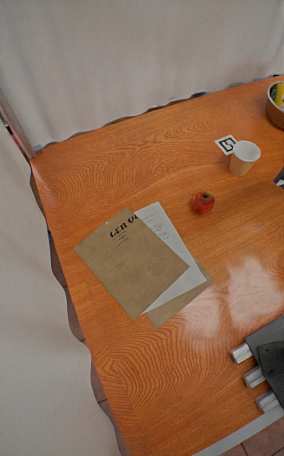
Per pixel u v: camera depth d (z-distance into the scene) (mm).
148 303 656
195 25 778
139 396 564
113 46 743
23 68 676
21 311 395
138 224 765
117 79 852
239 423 529
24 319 392
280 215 780
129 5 647
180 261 707
